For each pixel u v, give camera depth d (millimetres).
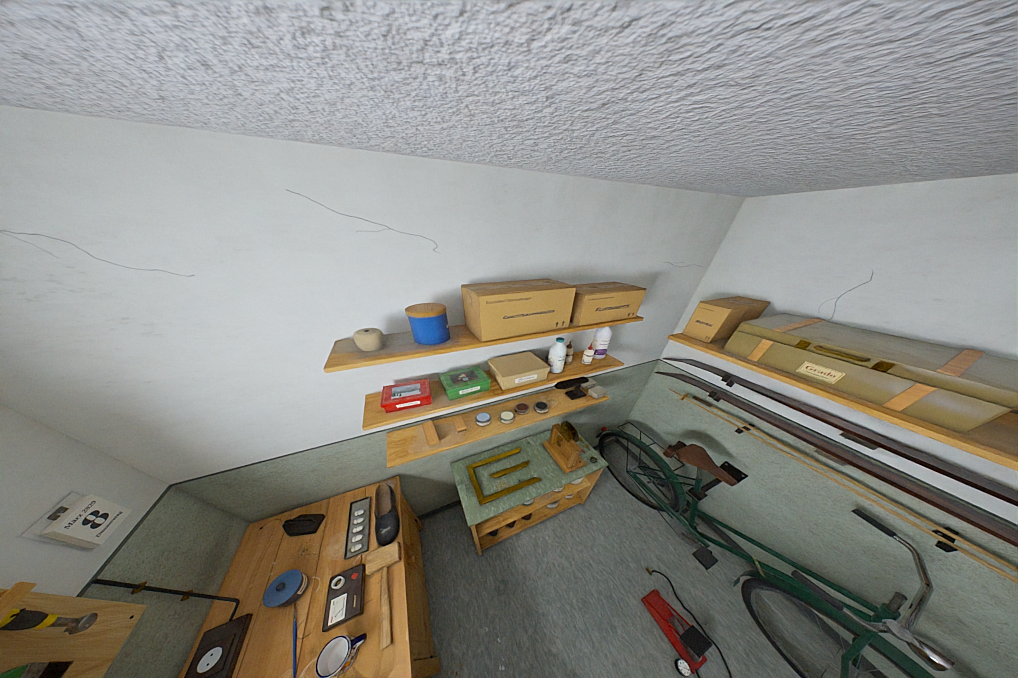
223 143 463
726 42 224
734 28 209
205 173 476
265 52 246
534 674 1138
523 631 1260
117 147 422
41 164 404
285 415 849
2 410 552
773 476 1302
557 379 1035
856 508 1012
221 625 787
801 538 1263
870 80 274
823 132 411
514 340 797
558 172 711
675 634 1226
